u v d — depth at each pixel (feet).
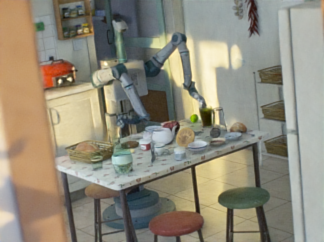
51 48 19.586
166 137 13.695
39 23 19.209
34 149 3.311
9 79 3.191
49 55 19.571
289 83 8.500
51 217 3.412
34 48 3.267
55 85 17.859
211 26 21.379
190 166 12.892
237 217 16.292
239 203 12.902
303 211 8.877
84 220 17.230
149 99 23.840
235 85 21.154
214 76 21.817
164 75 22.907
